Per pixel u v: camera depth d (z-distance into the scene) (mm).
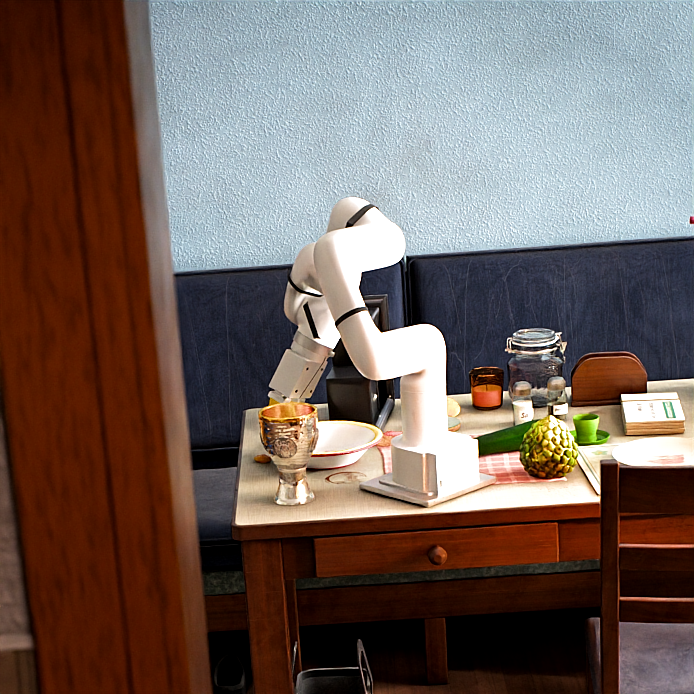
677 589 4171
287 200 4496
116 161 796
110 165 794
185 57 4384
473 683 4251
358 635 4574
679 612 2898
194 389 4514
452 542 3164
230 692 4195
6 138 787
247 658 4372
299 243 4531
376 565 3179
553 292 4440
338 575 3186
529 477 3288
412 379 3191
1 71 778
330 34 4364
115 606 859
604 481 2816
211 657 4509
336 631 4609
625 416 3510
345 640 4549
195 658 921
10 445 835
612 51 4373
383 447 3528
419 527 3149
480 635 4517
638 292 4438
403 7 4343
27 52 775
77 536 847
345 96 4412
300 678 3733
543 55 4377
